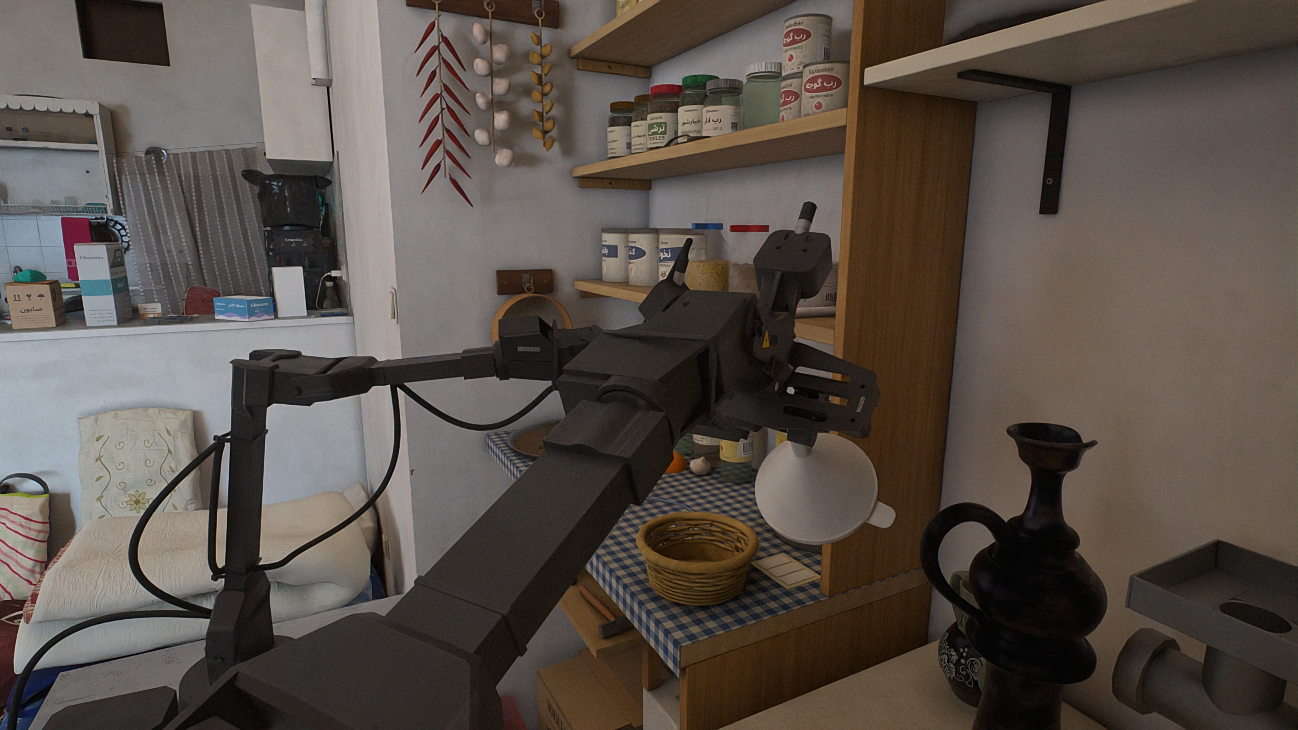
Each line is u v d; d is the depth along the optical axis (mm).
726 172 1445
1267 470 661
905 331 914
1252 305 660
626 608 961
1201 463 710
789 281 462
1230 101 662
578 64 1613
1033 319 861
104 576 1539
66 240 4025
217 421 2869
